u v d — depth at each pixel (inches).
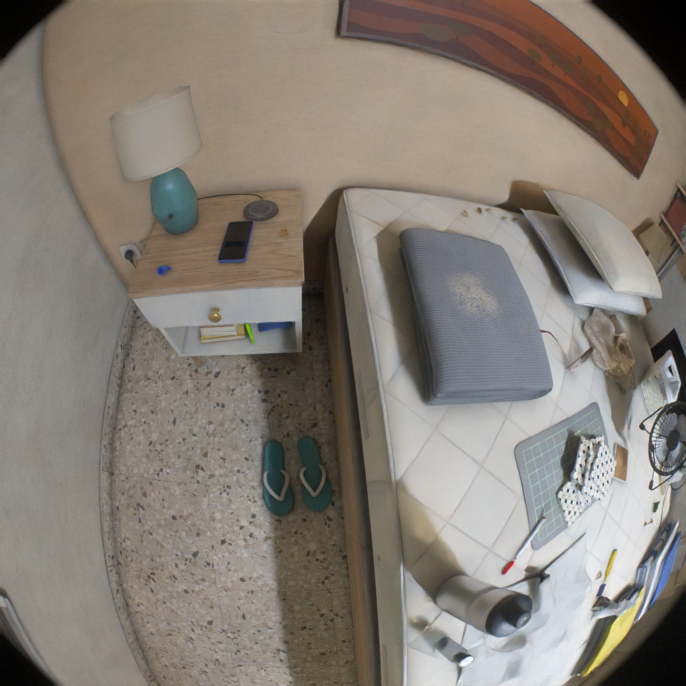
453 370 17.22
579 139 20.71
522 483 16.77
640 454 17.15
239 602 27.54
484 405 19.73
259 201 30.14
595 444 17.71
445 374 17.20
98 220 30.11
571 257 24.63
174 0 6.72
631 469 16.44
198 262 25.97
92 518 25.81
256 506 34.86
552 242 26.85
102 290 36.15
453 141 26.67
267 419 40.73
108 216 30.18
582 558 12.67
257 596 28.39
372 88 21.27
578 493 15.37
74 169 21.34
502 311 19.73
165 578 27.48
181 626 23.44
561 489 16.06
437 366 17.77
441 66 17.76
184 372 42.91
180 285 24.58
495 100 20.24
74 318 29.16
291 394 42.74
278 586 29.51
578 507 15.04
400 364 20.86
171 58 14.21
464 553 14.59
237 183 31.01
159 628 22.14
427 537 15.25
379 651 16.14
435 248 22.02
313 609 28.04
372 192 30.88
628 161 18.24
